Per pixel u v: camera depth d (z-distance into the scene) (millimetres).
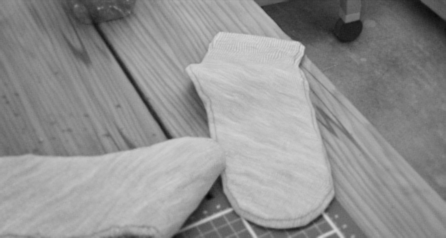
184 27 752
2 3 781
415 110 1911
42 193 577
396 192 592
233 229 559
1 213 562
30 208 565
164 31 747
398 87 1977
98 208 559
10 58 714
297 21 2193
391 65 2044
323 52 2085
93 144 629
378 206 581
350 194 590
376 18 2206
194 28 751
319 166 597
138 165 575
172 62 711
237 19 763
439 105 1925
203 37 740
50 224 555
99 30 755
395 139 1833
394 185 597
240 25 755
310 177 586
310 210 563
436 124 1873
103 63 709
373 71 2025
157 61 712
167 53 721
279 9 2237
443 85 1984
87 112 658
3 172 593
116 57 725
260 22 759
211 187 595
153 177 561
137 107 664
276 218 557
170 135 641
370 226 567
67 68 703
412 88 1974
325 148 627
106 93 677
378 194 590
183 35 742
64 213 563
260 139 623
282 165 596
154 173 564
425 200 586
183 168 566
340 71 2024
